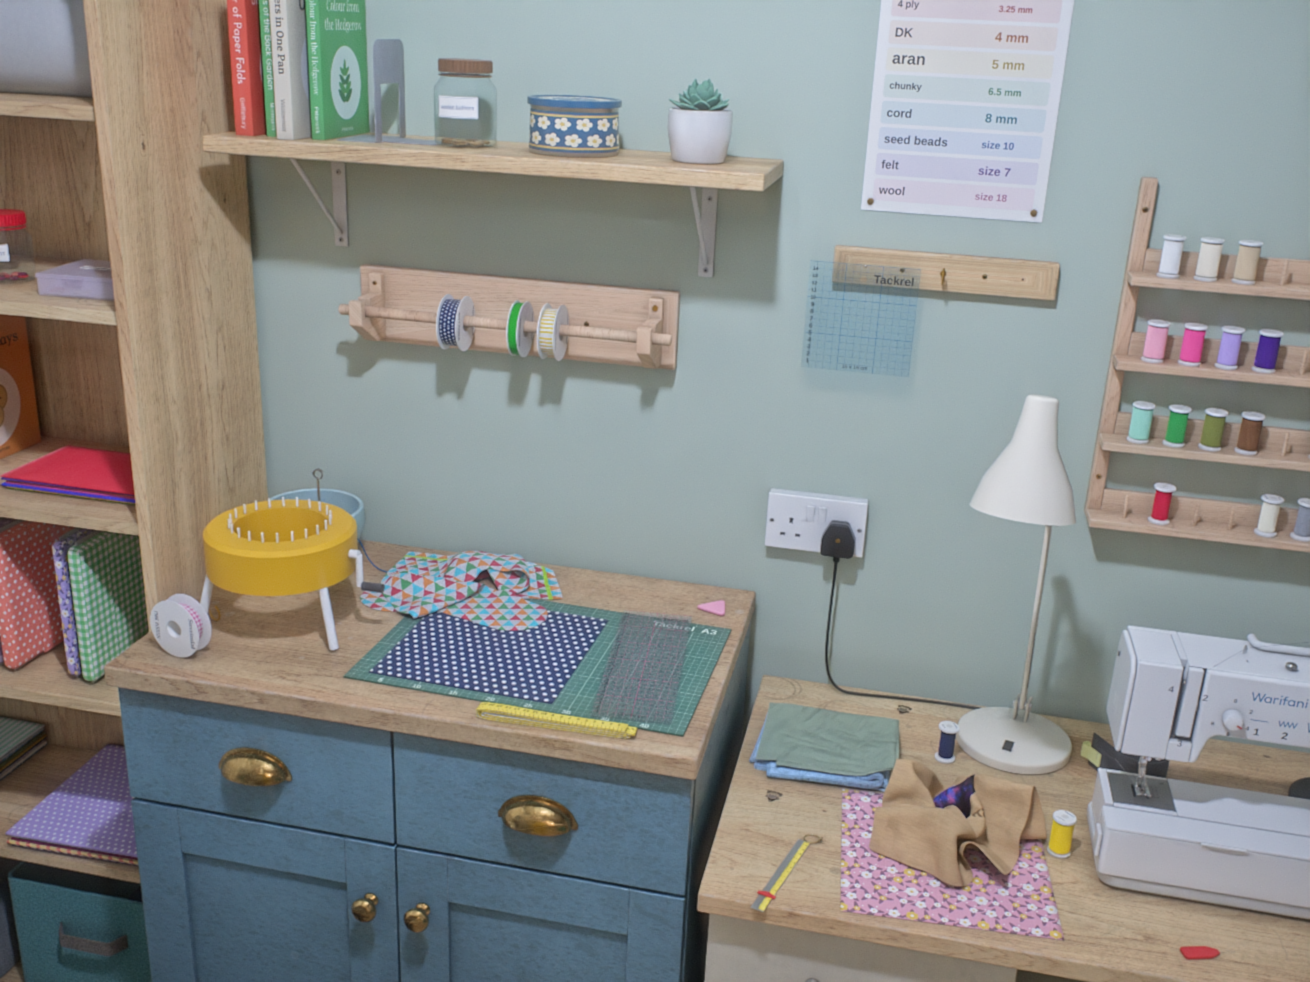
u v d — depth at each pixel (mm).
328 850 1663
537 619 1790
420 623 1767
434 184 1849
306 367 1993
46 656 2007
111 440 2071
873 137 1694
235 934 1759
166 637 1651
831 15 1657
